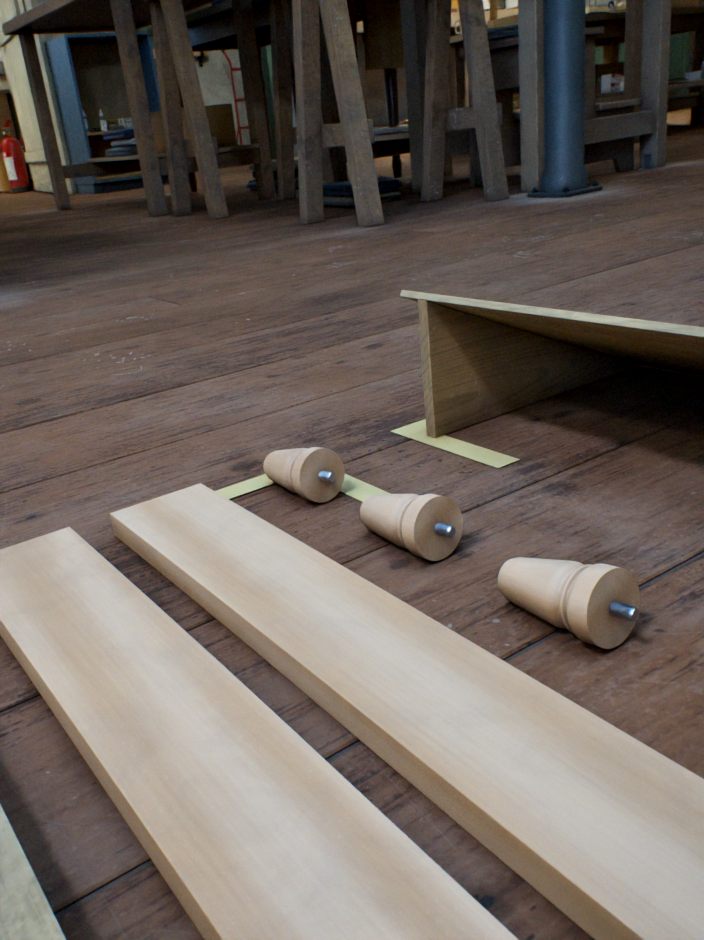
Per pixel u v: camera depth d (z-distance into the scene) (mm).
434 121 2718
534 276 1438
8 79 7039
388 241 2046
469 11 2471
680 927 283
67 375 1145
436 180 2812
